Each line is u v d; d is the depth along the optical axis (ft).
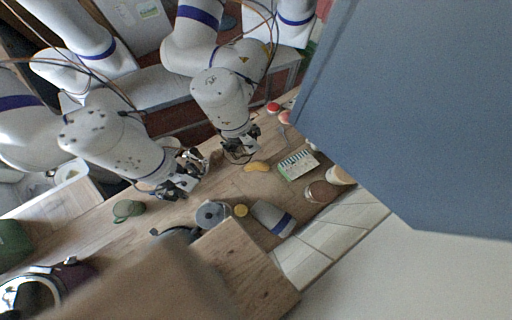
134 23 6.360
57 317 0.250
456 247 0.751
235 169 2.844
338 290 0.975
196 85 1.205
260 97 6.874
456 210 0.704
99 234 2.521
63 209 2.635
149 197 2.695
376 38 0.507
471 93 0.438
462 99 0.458
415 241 0.930
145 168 1.222
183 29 1.409
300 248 1.813
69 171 3.583
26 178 3.551
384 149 0.763
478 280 0.595
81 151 0.935
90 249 2.457
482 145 0.494
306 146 2.979
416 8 0.409
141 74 3.479
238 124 1.508
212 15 1.422
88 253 2.441
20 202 3.379
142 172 1.232
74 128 0.989
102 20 6.088
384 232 1.177
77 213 2.617
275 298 1.063
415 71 0.492
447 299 0.604
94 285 0.264
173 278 0.266
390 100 0.599
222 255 1.139
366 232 1.291
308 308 1.001
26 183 3.518
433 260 0.767
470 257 0.678
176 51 1.461
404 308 0.668
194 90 1.193
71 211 2.626
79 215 2.608
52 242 2.486
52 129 1.204
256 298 1.063
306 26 2.719
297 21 2.571
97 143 0.935
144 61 7.486
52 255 2.432
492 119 0.442
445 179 0.647
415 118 0.579
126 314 0.251
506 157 0.473
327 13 5.450
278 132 3.067
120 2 5.705
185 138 6.289
